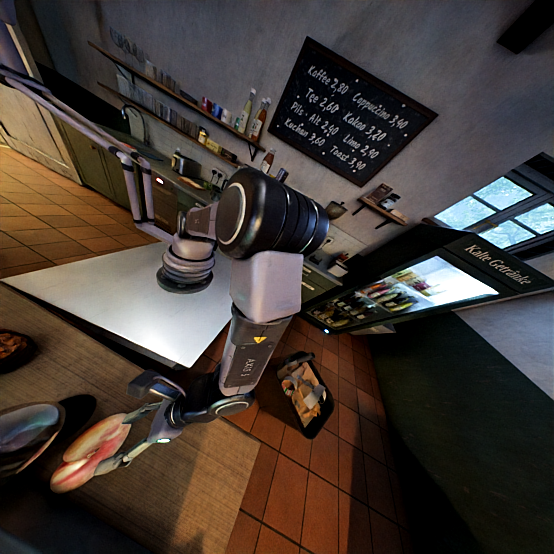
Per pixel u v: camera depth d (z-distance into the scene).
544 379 0.908
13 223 1.116
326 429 1.031
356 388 1.394
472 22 0.694
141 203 1.565
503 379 1.015
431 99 0.856
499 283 0.820
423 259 0.888
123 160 0.321
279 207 0.079
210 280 0.598
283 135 1.192
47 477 0.189
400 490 0.962
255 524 0.642
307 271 1.285
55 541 0.142
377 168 1.104
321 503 0.770
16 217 1.160
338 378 1.387
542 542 0.629
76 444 0.200
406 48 0.791
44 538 0.140
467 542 0.727
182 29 1.056
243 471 0.263
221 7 0.935
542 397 0.869
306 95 1.016
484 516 0.744
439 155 0.970
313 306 1.539
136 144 1.642
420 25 0.742
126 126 1.680
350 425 1.123
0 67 0.268
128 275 0.499
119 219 1.651
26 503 0.155
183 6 0.990
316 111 1.045
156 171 1.219
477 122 0.846
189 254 0.410
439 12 0.707
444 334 1.470
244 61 1.039
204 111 1.124
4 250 0.967
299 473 0.815
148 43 1.172
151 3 1.036
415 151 0.998
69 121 0.294
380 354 1.793
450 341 1.392
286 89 1.032
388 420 1.282
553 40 0.655
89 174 1.596
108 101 1.582
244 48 1.003
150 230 0.479
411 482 0.968
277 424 0.931
